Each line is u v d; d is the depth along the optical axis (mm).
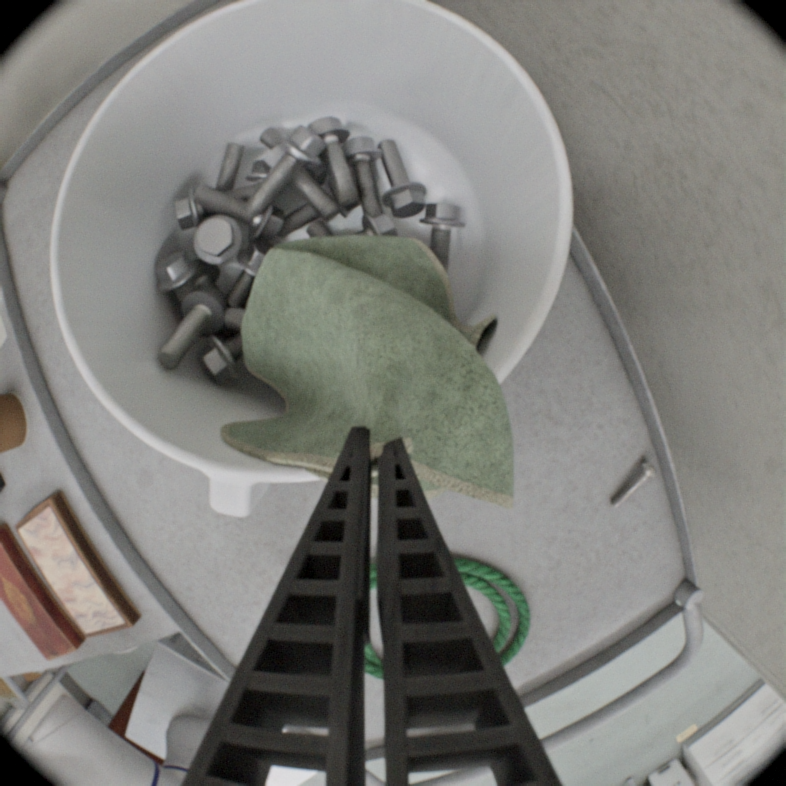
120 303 159
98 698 1340
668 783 1409
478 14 279
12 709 756
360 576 63
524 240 154
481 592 295
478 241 225
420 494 81
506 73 114
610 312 260
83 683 1324
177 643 454
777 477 252
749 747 1040
